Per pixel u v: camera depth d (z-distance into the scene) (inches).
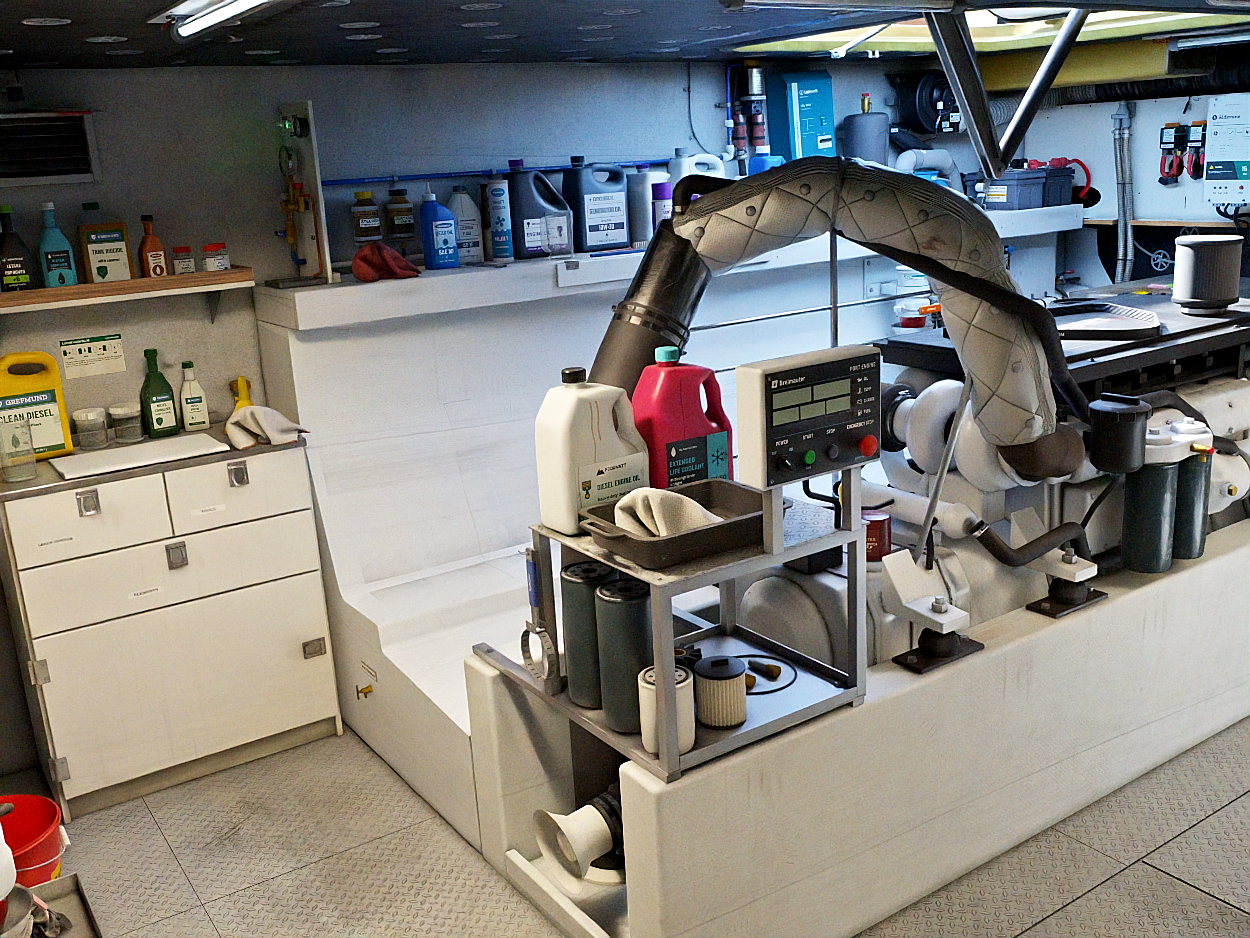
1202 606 111.59
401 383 129.02
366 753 123.78
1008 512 110.30
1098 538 106.83
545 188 141.51
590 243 144.02
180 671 116.10
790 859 85.23
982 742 95.75
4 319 115.39
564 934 92.98
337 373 124.69
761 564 77.98
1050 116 189.71
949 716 92.61
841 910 89.66
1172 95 176.61
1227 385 118.73
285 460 118.06
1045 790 102.37
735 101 158.44
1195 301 124.22
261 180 126.81
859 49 148.82
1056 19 155.20
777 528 76.81
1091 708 104.01
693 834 79.21
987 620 103.04
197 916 97.94
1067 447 95.06
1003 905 93.56
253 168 126.11
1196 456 104.55
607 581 83.15
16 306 109.75
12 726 123.05
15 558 105.71
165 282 116.80
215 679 118.27
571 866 92.89
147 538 111.87
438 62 133.07
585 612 84.23
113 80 116.81
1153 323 122.16
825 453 76.88
